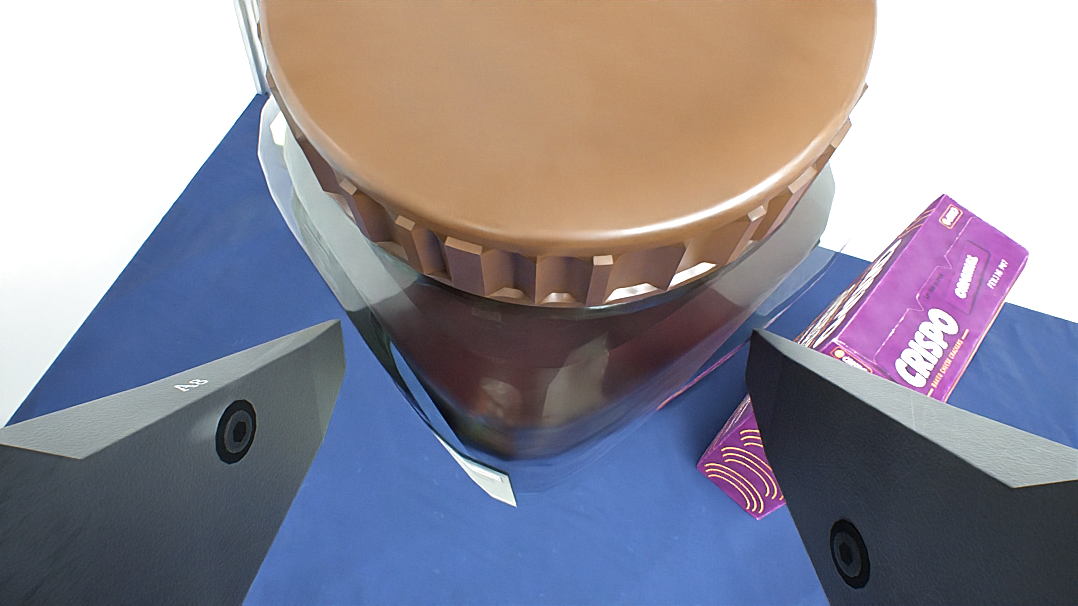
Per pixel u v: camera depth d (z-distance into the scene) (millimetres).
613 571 469
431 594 444
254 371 86
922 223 397
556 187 60
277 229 582
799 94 63
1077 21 435
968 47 467
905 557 72
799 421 93
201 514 78
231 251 563
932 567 67
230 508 84
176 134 555
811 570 490
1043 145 513
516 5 68
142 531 69
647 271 67
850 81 64
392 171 60
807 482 92
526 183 60
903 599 72
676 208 59
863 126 540
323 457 482
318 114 62
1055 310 653
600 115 63
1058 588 53
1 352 439
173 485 73
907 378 334
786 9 67
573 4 68
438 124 62
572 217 59
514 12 67
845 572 82
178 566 75
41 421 69
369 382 518
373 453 489
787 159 61
